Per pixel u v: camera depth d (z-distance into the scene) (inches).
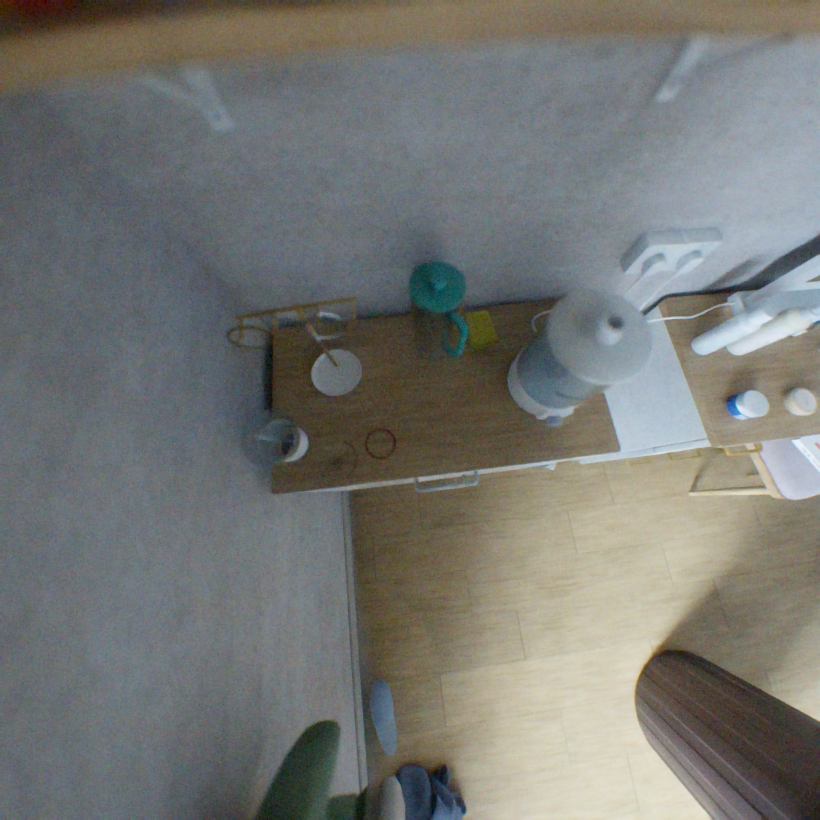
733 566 51.94
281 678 24.62
